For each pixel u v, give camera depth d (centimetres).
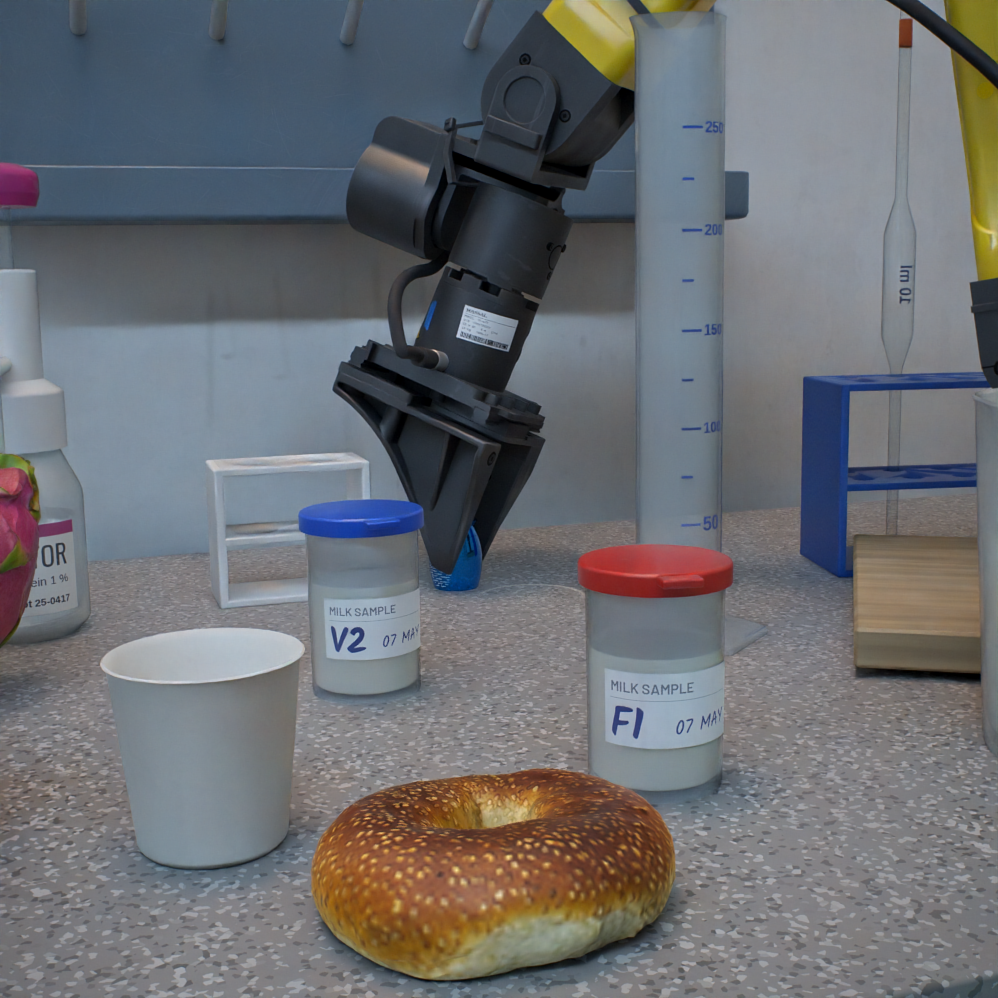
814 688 56.8
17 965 34.8
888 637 57.5
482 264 73.1
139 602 74.4
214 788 39.5
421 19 91.1
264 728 39.9
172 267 89.5
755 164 101.5
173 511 91.9
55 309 87.7
